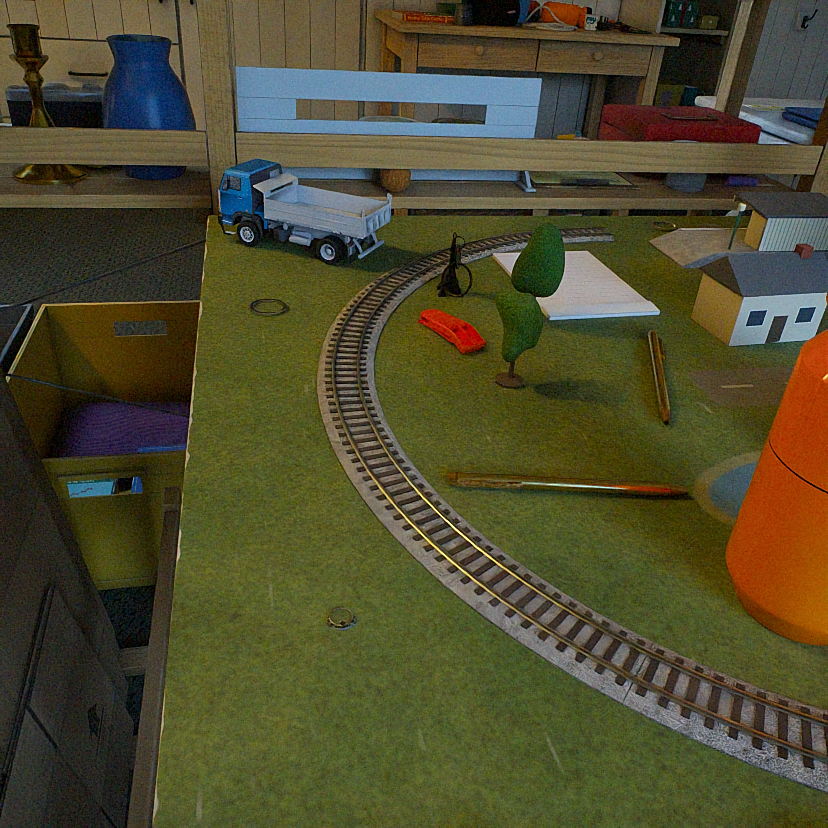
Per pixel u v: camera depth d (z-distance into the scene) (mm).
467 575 363
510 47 2675
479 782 278
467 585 358
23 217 2859
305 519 397
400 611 346
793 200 787
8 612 768
